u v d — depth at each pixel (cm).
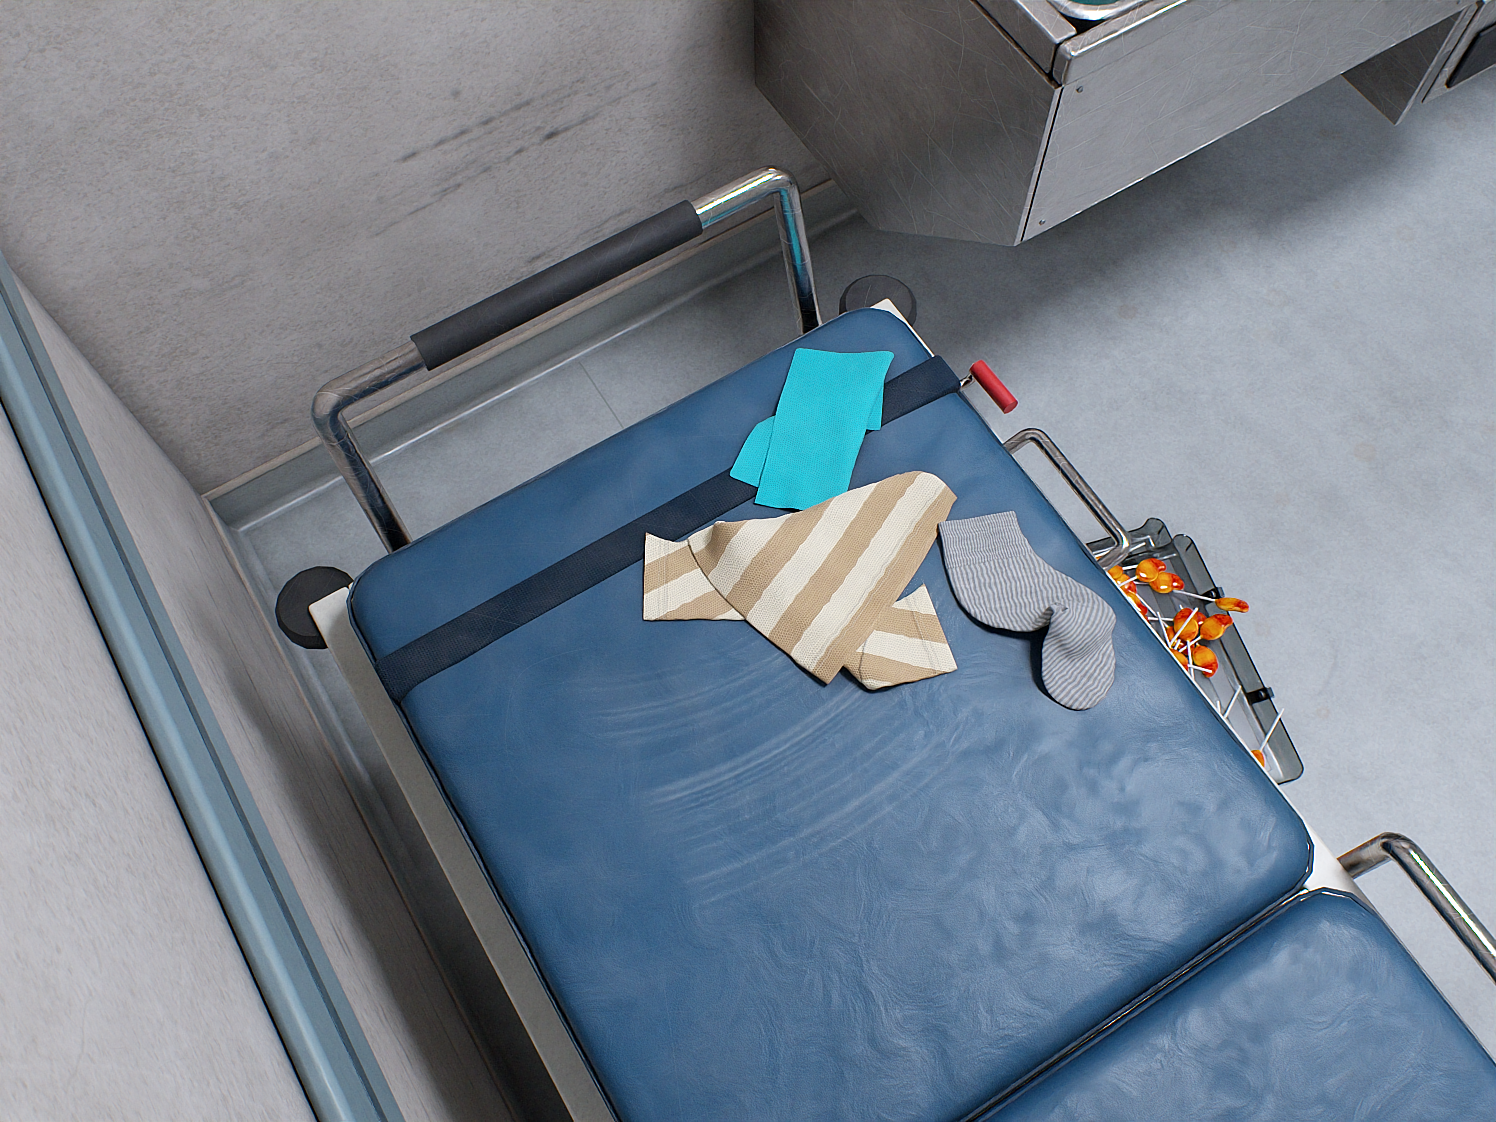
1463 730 186.9
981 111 137.2
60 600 92.9
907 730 107.3
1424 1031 97.1
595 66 167.5
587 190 185.6
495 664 110.2
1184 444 206.6
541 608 112.0
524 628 111.5
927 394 120.1
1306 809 182.6
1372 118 233.1
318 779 157.4
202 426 181.3
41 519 99.7
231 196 152.7
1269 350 213.5
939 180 152.6
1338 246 221.8
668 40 170.8
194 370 171.9
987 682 108.9
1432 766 184.8
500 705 108.7
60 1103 53.1
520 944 102.7
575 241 193.2
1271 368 212.1
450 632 111.2
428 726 108.3
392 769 114.9
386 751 115.5
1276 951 99.8
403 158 162.4
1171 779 105.3
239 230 157.4
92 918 67.0
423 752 109.1
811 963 99.9
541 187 180.0
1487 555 198.0
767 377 121.3
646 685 109.2
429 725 108.3
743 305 218.6
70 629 91.4
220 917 88.6
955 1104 96.0
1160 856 102.8
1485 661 191.1
